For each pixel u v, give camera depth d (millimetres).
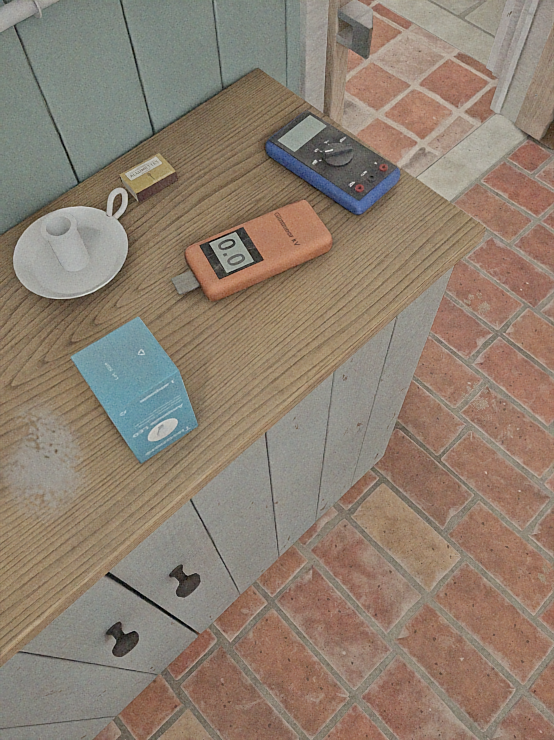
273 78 798
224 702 1194
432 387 1478
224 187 716
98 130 713
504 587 1274
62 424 590
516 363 1501
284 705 1189
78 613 613
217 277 629
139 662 964
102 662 804
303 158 701
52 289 657
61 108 661
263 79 796
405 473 1386
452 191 1747
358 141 743
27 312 647
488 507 1349
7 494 561
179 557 735
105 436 583
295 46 853
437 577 1285
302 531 1236
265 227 656
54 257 676
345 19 821
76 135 697
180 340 627
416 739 1158
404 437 1424
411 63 1987
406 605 1263
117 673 907
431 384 1482
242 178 722
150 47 688
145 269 668
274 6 778
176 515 627
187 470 566
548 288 1594
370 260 665
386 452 1410
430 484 1374
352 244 675
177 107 774
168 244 682
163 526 621
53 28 598
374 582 1284
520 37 1667
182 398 523
